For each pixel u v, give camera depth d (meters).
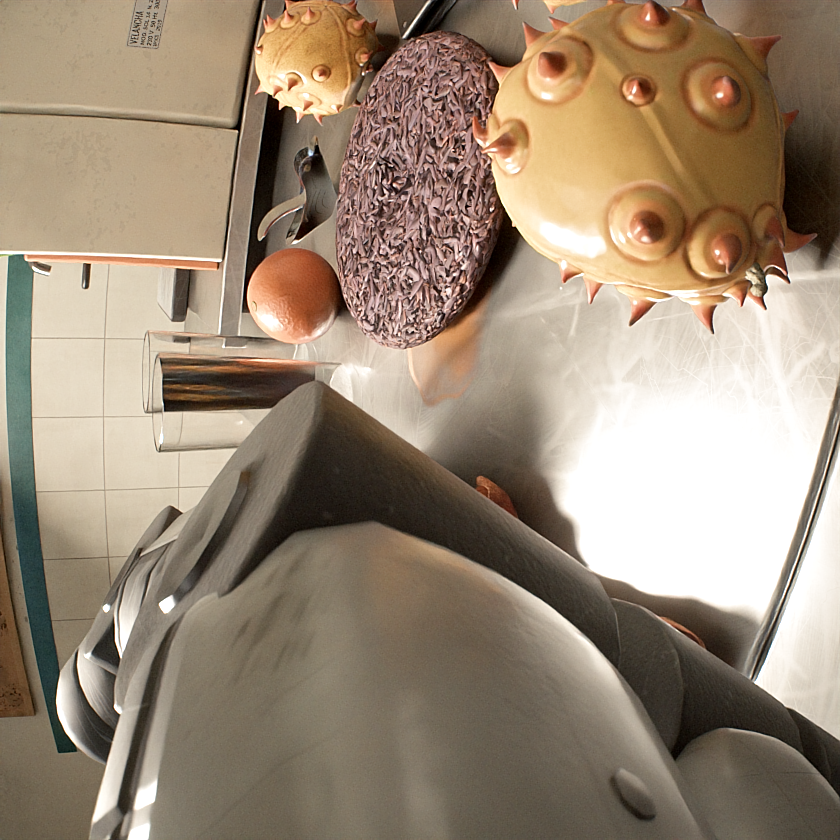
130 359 1.125
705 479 0.205
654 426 0.225
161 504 1.234
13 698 1.165
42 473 1.098
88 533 1.174
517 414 0.296
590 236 0.150
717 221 0.137
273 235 0.640
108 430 1.141
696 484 0.208
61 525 1.142
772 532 0.181
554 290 0.271
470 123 0.281
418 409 0.377
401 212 0.353
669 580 0.217
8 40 0.463
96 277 1.051
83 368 1.086
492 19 0.302
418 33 0.358
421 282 0.322
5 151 0.498
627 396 0.236
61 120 0.515
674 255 0.143
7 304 0.981
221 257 0.638
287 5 0.391
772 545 0.181
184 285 0.834
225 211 0.625
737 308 0.192
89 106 0.525
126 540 1.218
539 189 0.156
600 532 0.249
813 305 0.167
